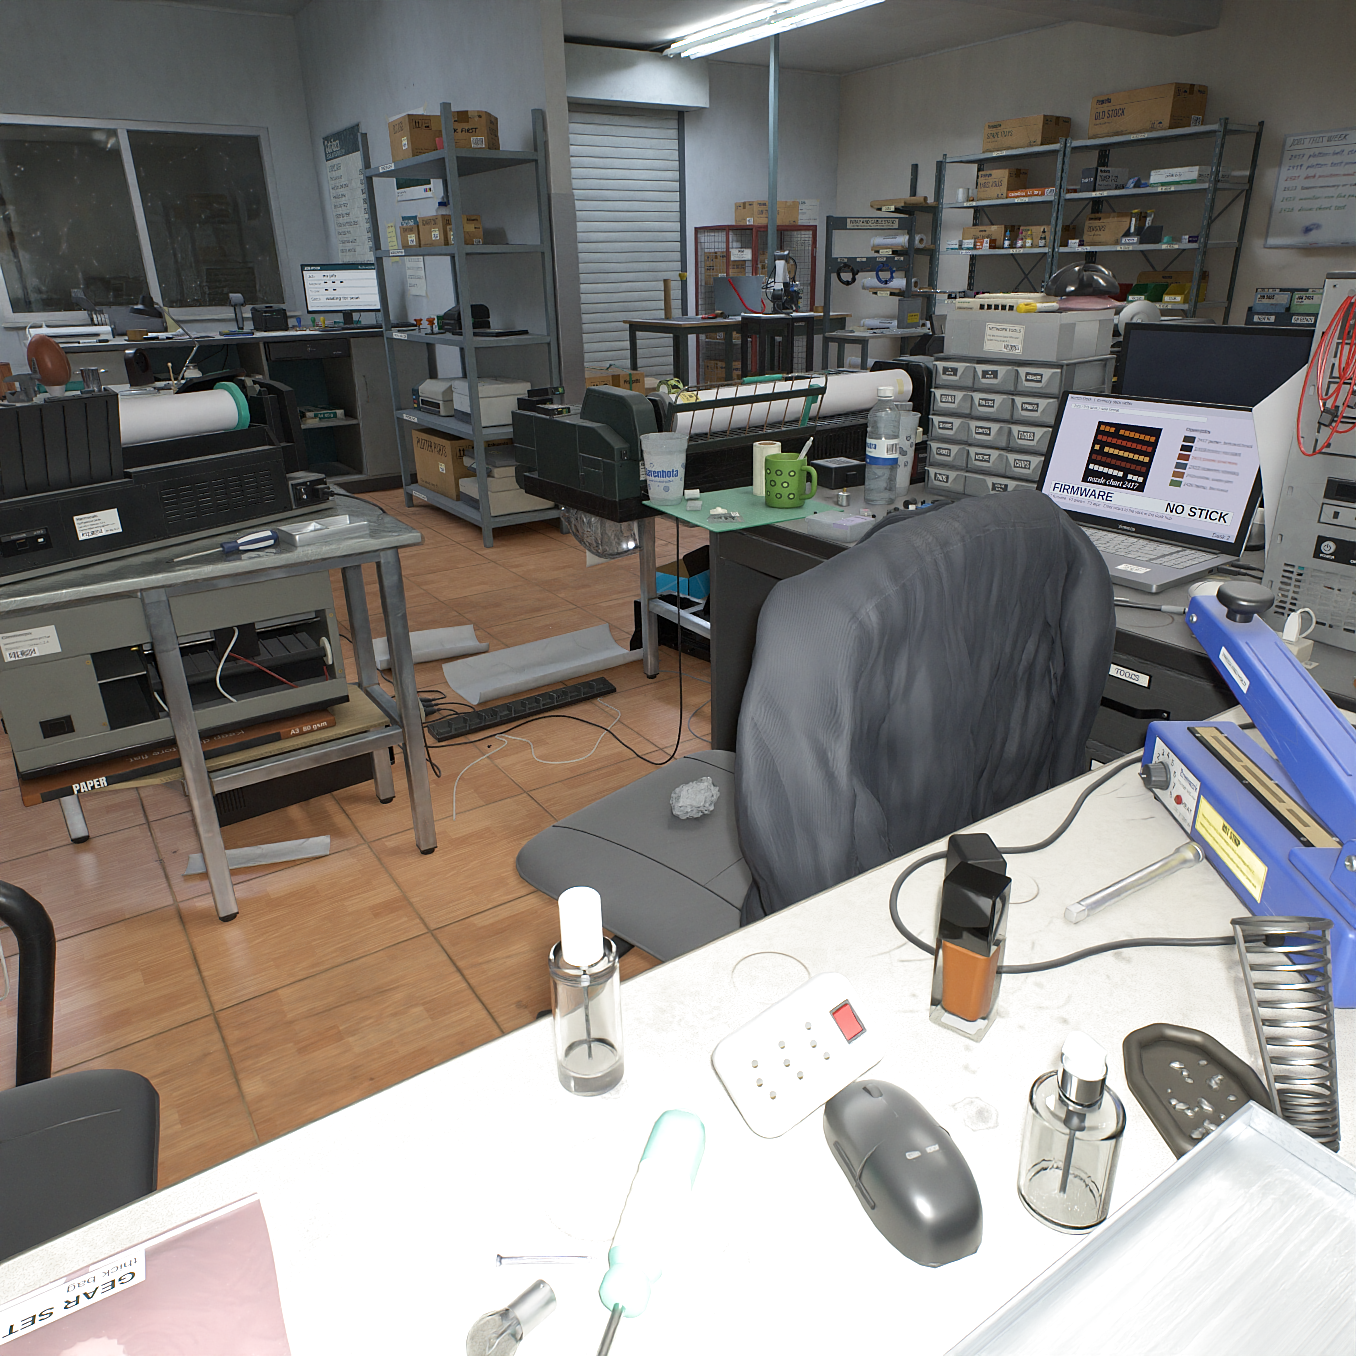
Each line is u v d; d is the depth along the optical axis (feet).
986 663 3.630
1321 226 19.992
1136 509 5.539
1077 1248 1.346
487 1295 1.584
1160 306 21.536
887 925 2.438
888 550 3.112
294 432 6.785
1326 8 19.148
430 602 12.828
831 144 29.946
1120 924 2.424
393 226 19.331
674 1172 1.674
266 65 21.391
